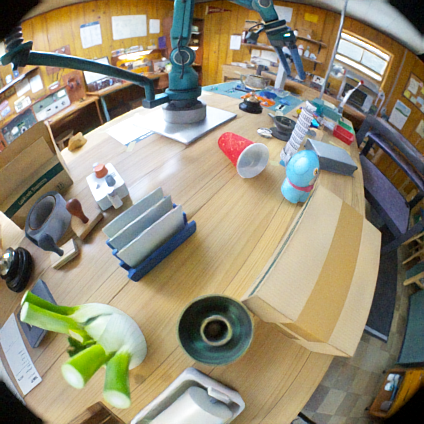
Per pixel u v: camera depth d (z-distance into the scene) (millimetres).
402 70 644
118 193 274
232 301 162
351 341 97
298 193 292
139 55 1792
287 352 158
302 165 246
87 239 238
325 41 1173
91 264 214
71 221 255
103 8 720
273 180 347
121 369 72
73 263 209
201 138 429
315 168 248
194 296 206
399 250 1192
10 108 679
